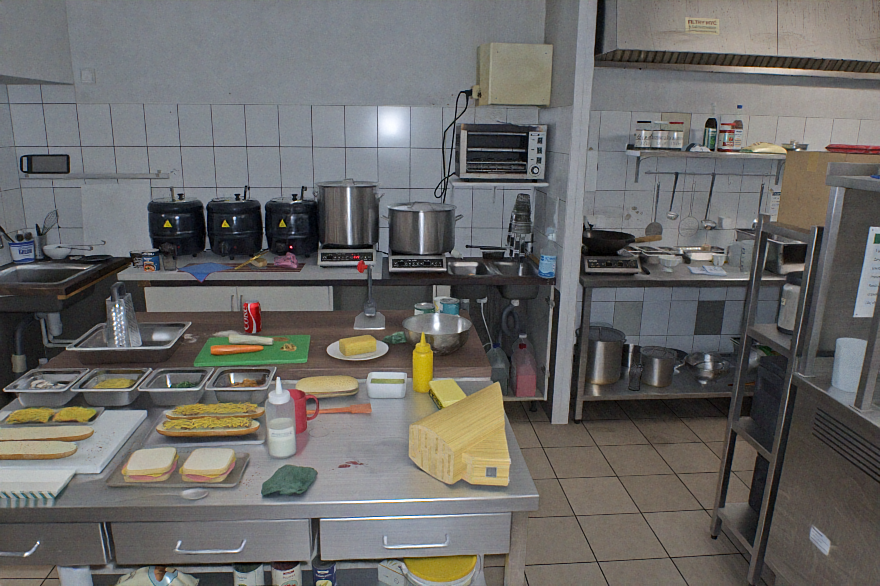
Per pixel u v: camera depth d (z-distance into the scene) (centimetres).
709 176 397.9
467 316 251.7
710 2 284.7
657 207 400.6
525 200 378.0
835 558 183.6
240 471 141.9
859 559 173.7
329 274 333.2
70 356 200.7
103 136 363.1
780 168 397.4
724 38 285.8
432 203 382.5
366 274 334.8
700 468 311.6
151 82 357.9
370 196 347.7
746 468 311.7
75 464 140.0
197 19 351.1
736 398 238.8
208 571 210.9
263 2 351.5
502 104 360.8
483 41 366.4
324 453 151.7
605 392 359.2
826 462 188.4
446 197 388.4
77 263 354.1
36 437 146.5
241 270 335.2
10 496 129.0
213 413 164.9
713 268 360.8
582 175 322.0
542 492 289.9
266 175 376.5
